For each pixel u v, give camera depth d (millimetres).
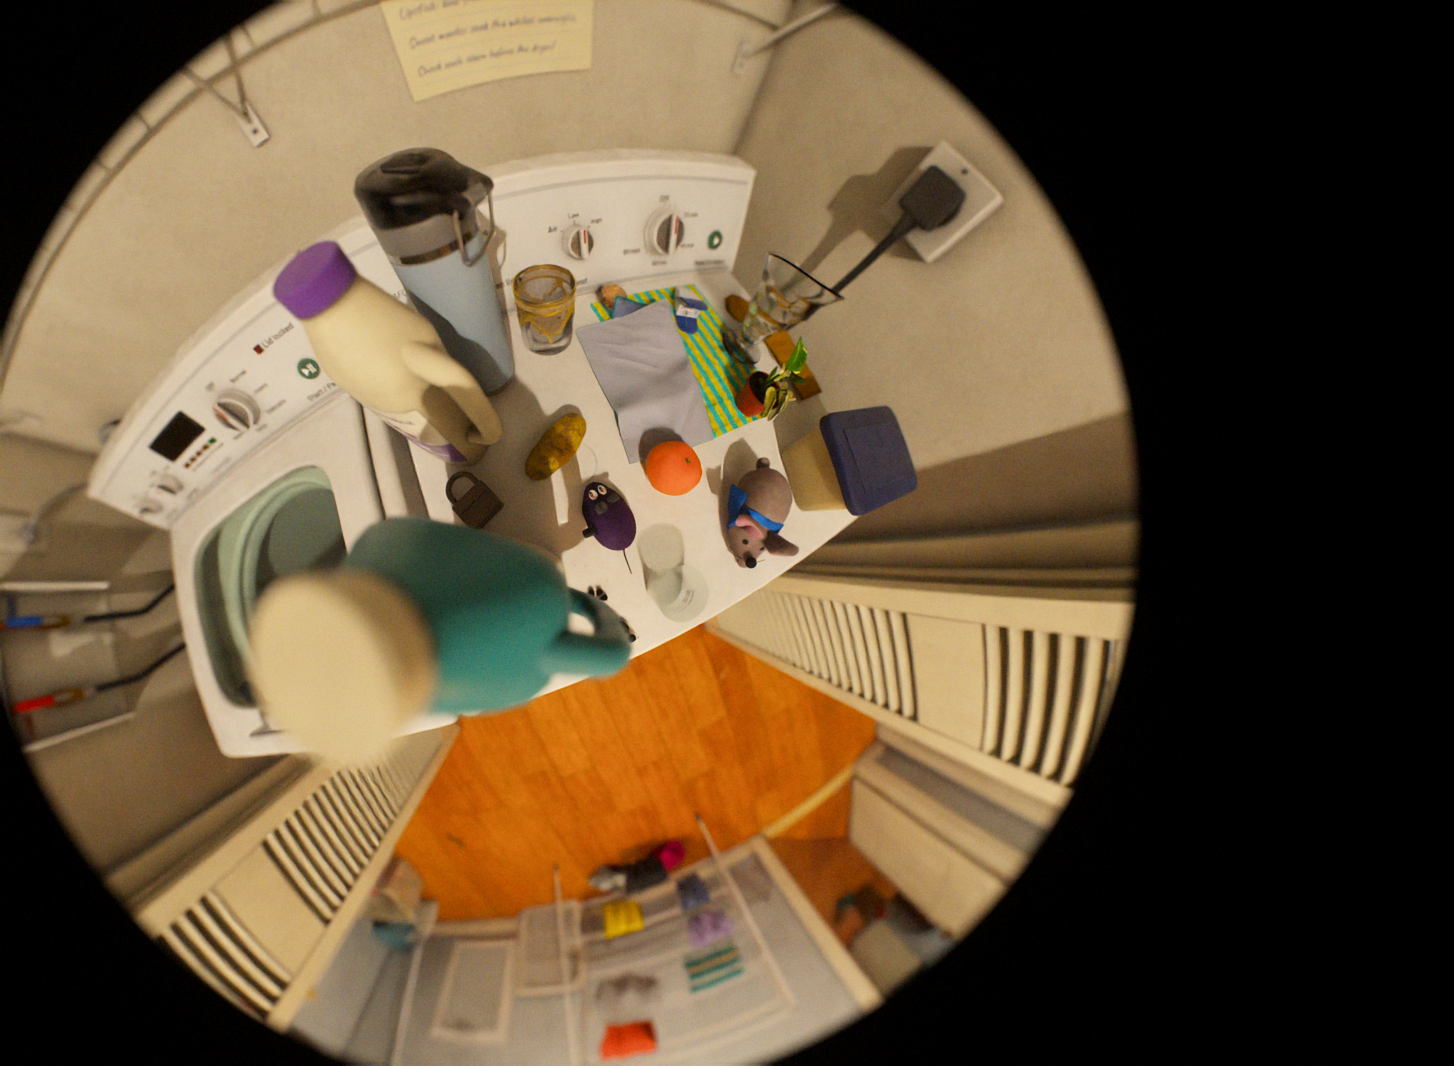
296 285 83
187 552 305
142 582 268
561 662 100
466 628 73
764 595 659
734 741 1073
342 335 115
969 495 194
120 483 194
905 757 774
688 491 294
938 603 208
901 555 307
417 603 64
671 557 309
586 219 263
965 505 203
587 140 240
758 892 638
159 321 166
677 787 1042
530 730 1103
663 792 1040
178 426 219
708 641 1154
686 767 1059
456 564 87
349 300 106
